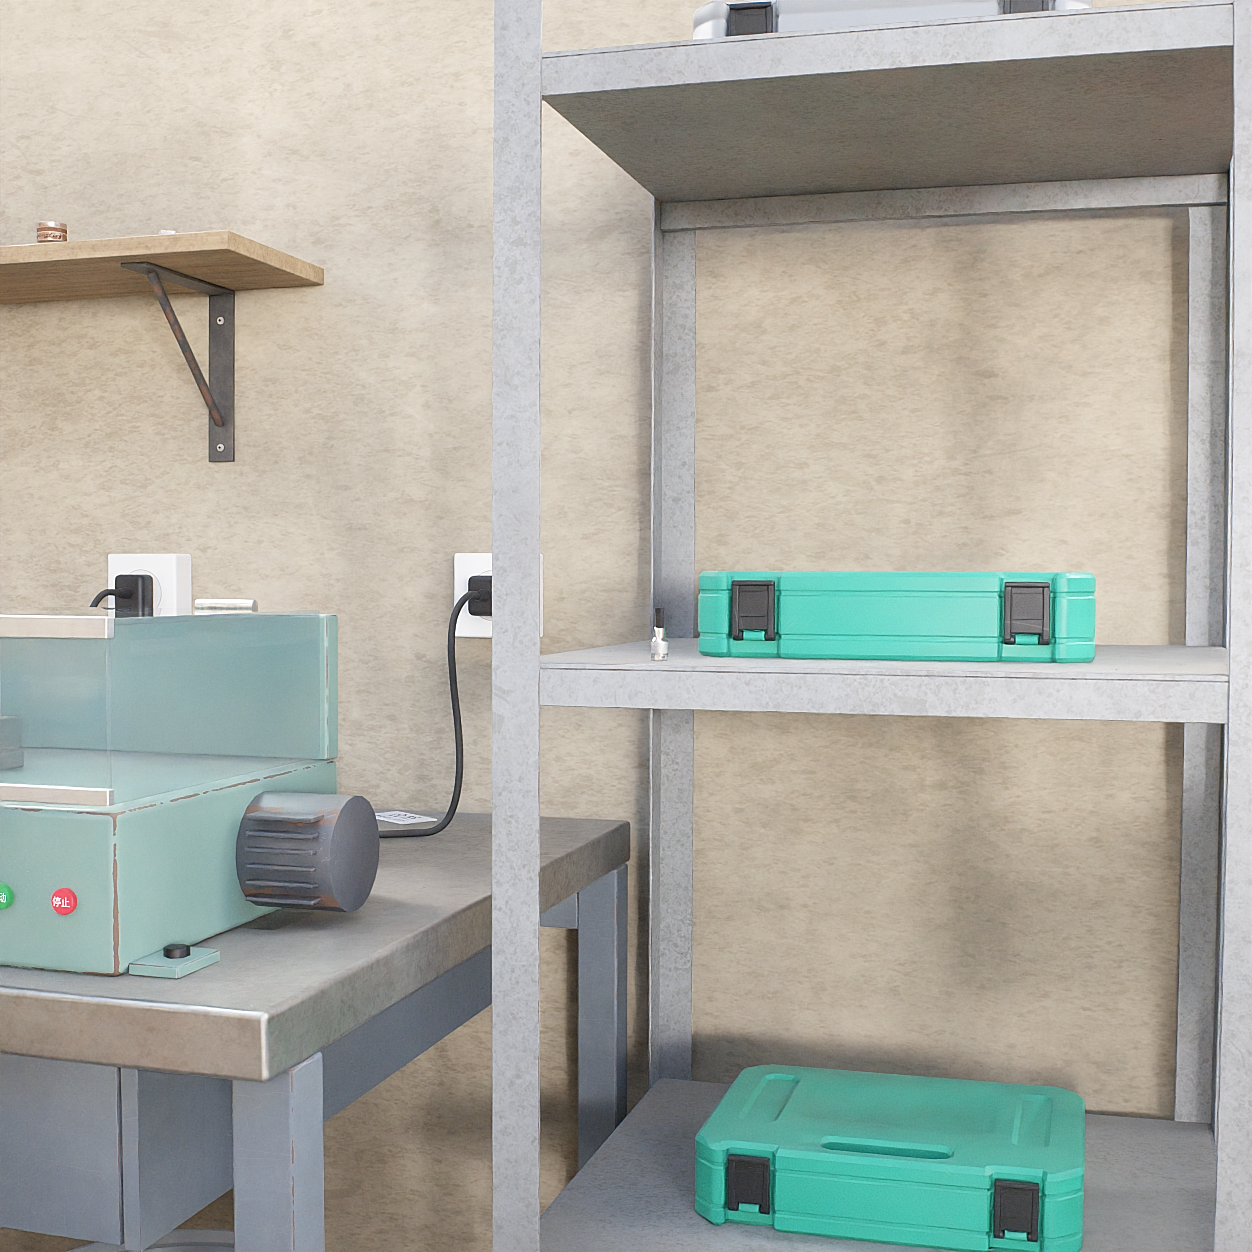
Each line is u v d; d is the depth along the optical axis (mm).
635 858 1613
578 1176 1315
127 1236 968
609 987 1551
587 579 1618
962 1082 1358
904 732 1537
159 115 1735
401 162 1659
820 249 1544
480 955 1516
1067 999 1503
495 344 1118
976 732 1518
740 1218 1215
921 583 1155
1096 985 1495
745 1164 1203
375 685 1685
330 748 1222
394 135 1660
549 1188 1649
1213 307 1418
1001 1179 1161
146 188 1741
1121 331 1471
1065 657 1130
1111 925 1490
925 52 1036
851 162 1384
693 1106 1492
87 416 1770
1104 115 1232
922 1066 1541
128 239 1521
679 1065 1573
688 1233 1199
